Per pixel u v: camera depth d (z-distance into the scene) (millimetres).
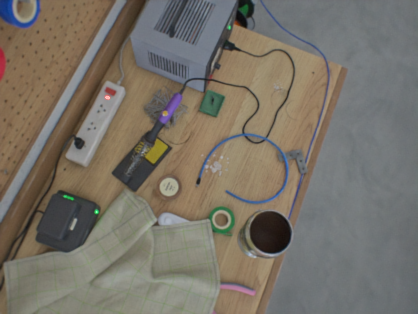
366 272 1748
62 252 825
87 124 922
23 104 689
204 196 919
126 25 1000
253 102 993
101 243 858
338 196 1841
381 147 1920
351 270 1748
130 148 944
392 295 1726
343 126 1942
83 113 959
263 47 1039
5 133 671
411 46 2090
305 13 2119
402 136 1941
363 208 1830
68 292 831
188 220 902
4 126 660
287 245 736
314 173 1867
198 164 940
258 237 829
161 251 877
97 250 847
